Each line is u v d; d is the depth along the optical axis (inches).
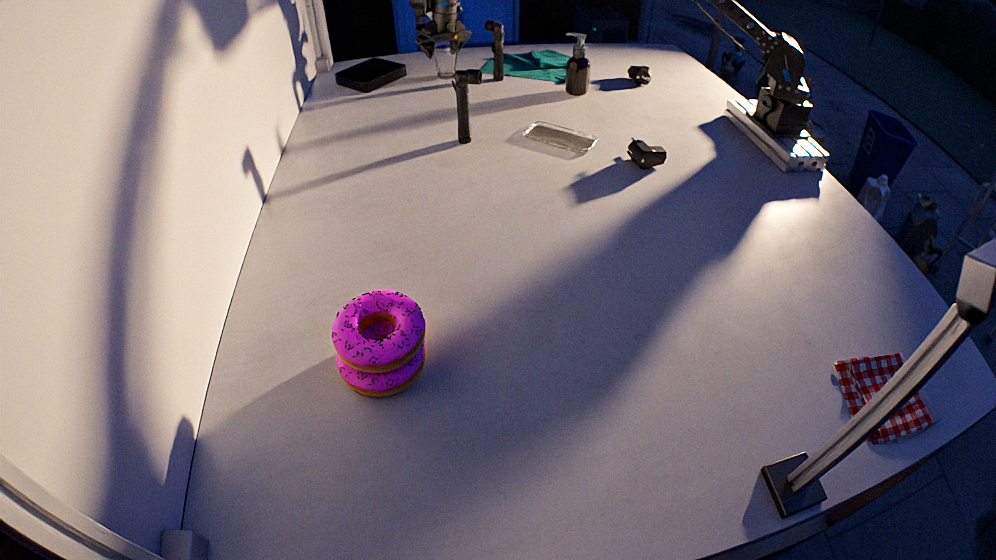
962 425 16.76
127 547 9.99
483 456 18.04
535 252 26.53
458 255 26.42
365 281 25.03
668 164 33.38
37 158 9.87
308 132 37.77
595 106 40.29
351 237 27.67
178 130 19.19
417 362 19.94
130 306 14.78
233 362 21.11
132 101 15.22
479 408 19.61
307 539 15.37
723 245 26.91
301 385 20.31
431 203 29.94
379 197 30.54
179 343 18.08
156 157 17.24
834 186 32.06
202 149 21.73
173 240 18.48
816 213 29.42
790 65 30.65
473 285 24.76
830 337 21.65
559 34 128.47
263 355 21.46
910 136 73.54
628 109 40.01
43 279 10.14
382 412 19.44
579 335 22.33
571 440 18.47
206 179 22.12
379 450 18.17
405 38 130.94
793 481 15.91
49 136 10.38
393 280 25.07
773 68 31.46
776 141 33.58
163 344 16.78
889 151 74.45
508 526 15.99
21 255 9.19
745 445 17.83
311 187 31.66
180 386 17.59
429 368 21.08
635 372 20.75
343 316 19.65
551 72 46.07
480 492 16.96
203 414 18.96
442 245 27.03
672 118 38.99
